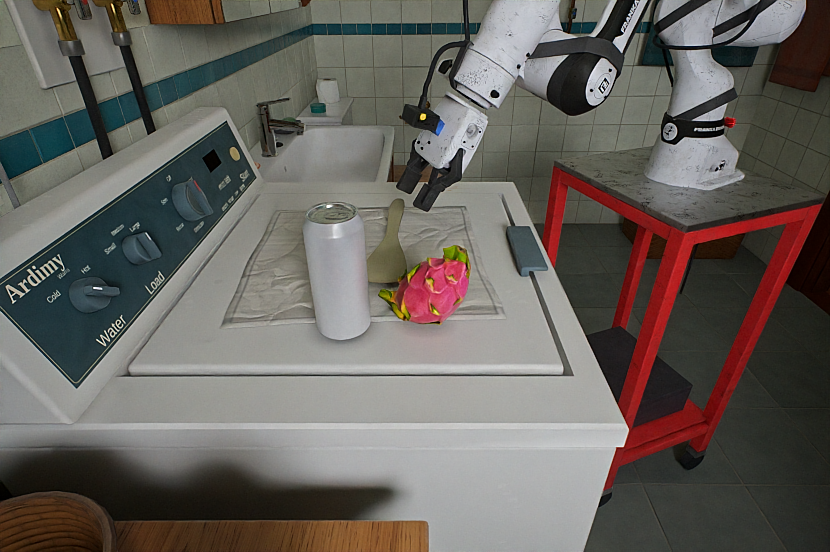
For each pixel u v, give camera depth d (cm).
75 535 38.1
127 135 89.5
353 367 53.5
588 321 213.0
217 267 72.1
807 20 217.5
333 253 49.8
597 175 113.2
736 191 104.1
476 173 282.3
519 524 55.4
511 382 51.9
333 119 206.4
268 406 49.1
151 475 51.0
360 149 178.2
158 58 100.2
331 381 52.1
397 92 258.6
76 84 76.4
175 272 67.9
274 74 178.9
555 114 264.3
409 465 49.9
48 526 37.6
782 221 100.2
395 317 60.9
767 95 254.1
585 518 54.7
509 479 51.1
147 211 65.7
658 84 256.0
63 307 49.5
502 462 49.6
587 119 265.7
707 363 189.3
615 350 147.4
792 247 106.4
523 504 53.4
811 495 140.8
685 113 101.1
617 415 47.9
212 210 75.2
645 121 266.1
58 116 72.9
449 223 84.8
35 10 67.5
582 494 52.4
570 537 56.7
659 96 259.2
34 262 47.8
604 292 232.9
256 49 159.6
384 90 258.1
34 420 46.6
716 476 146.2
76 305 50.5
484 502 53.2
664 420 136.8
